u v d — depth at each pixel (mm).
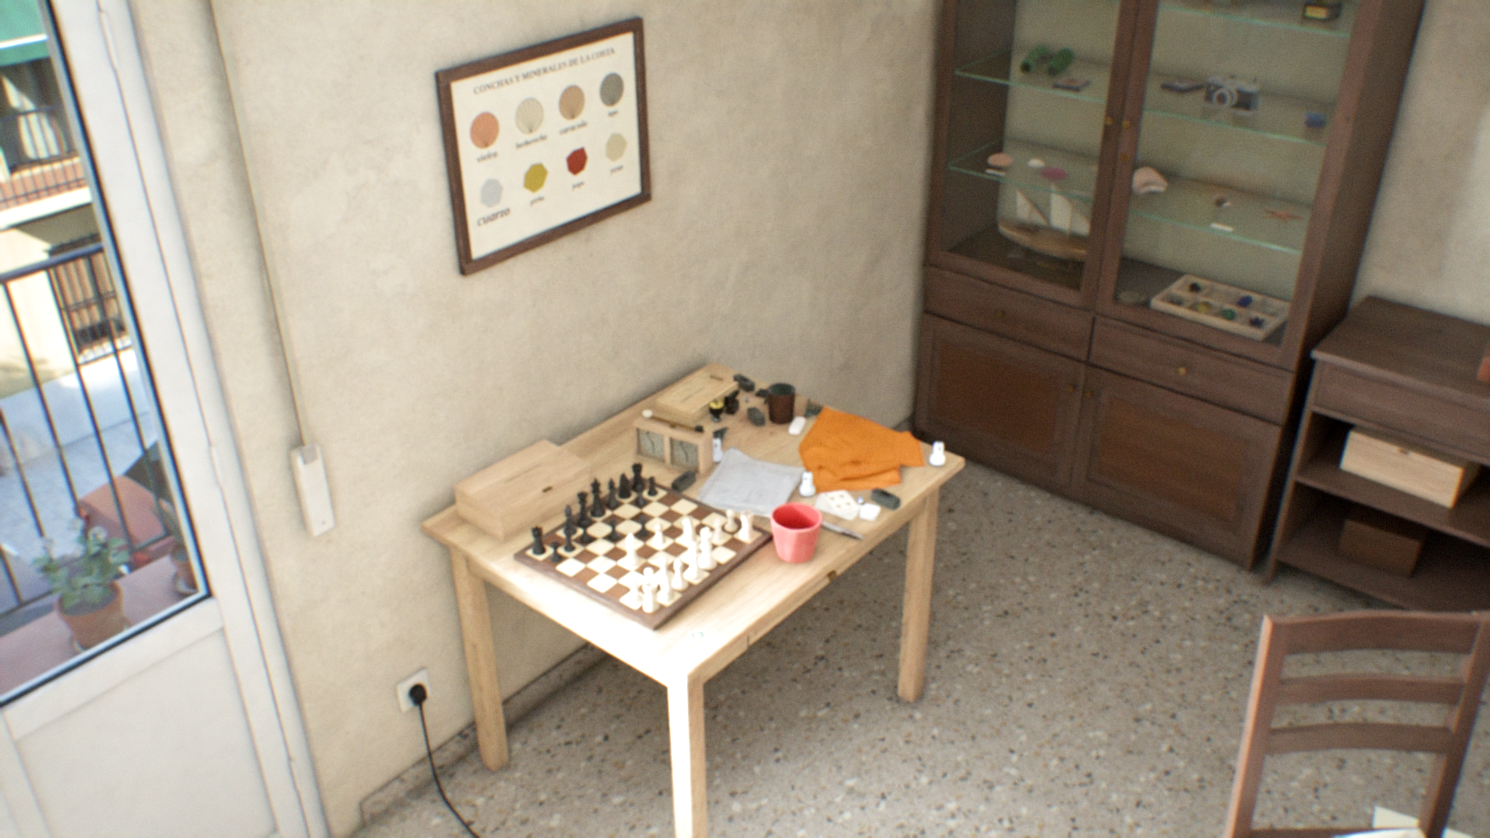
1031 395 4209
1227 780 3244
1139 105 3583
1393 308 3728
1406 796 3195
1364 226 3686
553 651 3492
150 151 2228
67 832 2556
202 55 2213
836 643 3705
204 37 2206
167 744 2673
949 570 3995
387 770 3140
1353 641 2339
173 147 2226
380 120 2530
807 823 3136
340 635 2882
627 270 3227
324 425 2663
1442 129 3519
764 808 3178
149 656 2553
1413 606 3642
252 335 2464
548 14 2769
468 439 2992
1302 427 3641
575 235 3047
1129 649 3673
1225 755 3318
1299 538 3921
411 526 2942
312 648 2832
